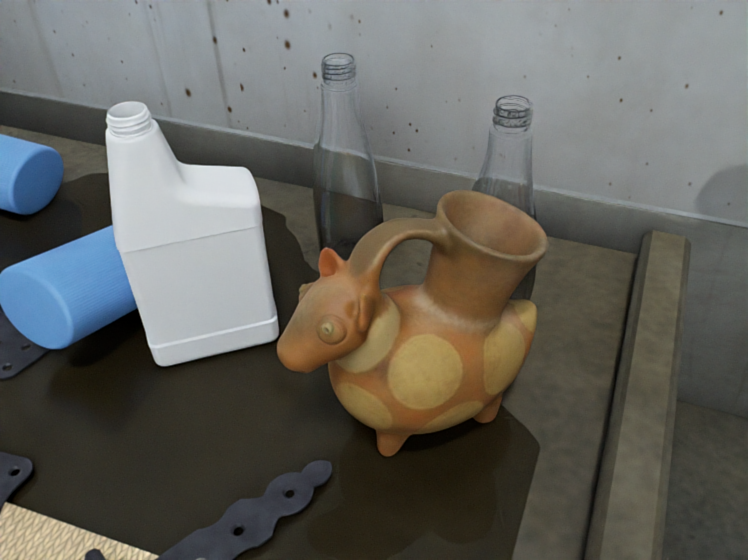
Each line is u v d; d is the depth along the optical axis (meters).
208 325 0.543
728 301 0.697
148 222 0.475
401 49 0.665
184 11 0.729
